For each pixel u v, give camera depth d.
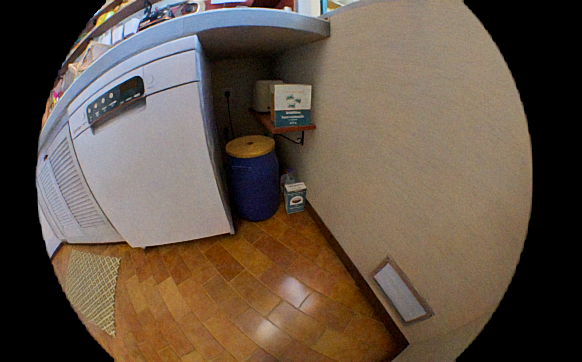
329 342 0.332
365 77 0.342
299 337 0.362
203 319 0.384
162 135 0.354
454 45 0.075
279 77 0.898
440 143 0.202
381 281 0.396
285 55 0.741
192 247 0.671
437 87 0.167
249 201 0.749
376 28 0.229
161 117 0.328
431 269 0.222
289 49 0.661
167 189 0.442
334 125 0.536
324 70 0.493
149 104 0.291
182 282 0.504
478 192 0.122
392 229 0.363
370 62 0.304
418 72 0.195
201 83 0.382
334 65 0.436
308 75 0.599
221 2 0.490
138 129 0.307
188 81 0.311
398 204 0.338
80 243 0.327
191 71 0.299
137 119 0.292
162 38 0.221
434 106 0.192
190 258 0.616
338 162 0.564
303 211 0.916
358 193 0.489
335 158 0.576
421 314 0.206
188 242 0.692
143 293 0.381
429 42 0.128
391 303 0.333
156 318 0.307
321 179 0.706
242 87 0.985
